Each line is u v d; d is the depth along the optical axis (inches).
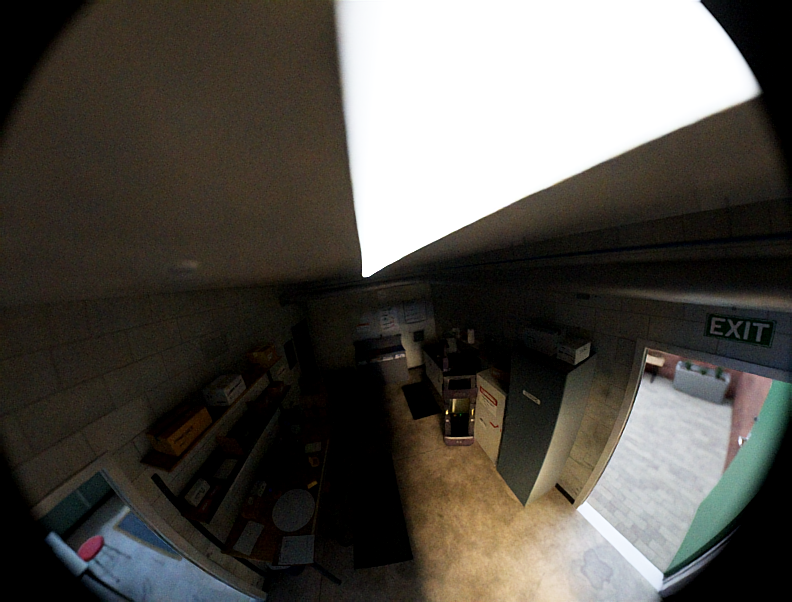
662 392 46.80
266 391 72.72
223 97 2.69
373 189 7.77
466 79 1.97
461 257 117.63
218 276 31.06
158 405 23.54
